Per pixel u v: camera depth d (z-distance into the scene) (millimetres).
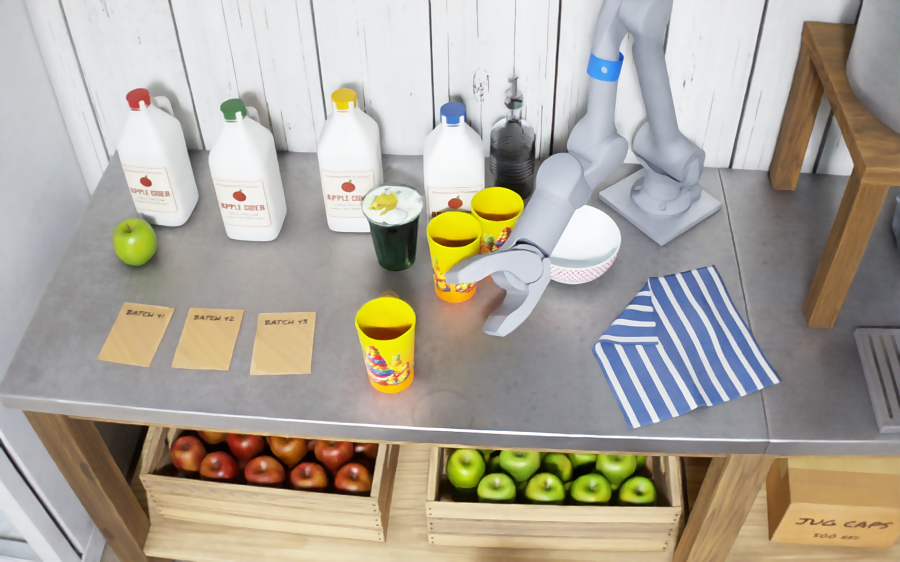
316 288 1452
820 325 1366
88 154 1736
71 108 1655
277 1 1470
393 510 1791
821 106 1529
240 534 1753
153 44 1546
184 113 1654
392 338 1319
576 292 1437
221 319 1407
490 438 1268
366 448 1811
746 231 1528
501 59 1524
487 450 1760
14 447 1524
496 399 1296
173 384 1320
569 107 1583
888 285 1433
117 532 1663
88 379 1327
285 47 1535
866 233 1222
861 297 1416
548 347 1360
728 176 1630
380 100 1601
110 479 1573
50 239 1649
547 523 1641
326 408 1289
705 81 1521
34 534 1618
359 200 1483
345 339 1378
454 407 1287
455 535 1690
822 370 1315
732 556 1695
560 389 1306
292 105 1624
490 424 1266
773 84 1507
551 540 1685
